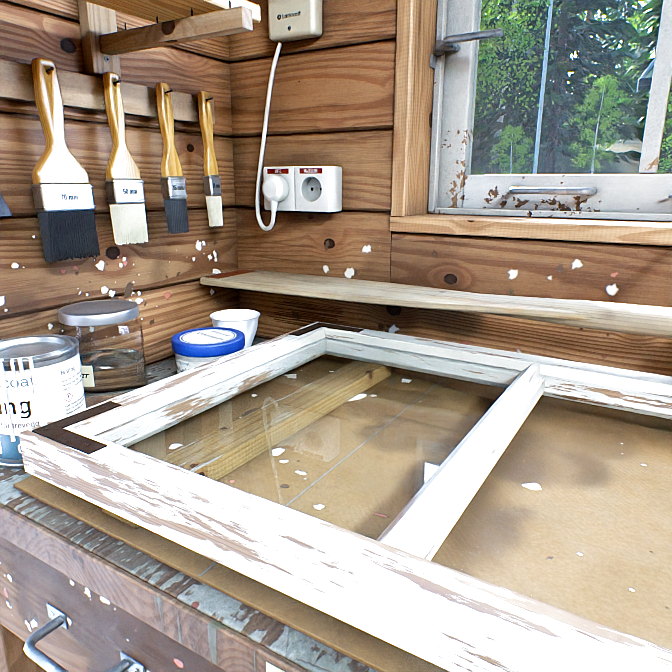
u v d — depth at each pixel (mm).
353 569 326
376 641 352
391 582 315
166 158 825
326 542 350
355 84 850
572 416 696
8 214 630
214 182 908
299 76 898
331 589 337
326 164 908
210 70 930
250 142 978
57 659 583
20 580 587
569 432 651
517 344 810
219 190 919
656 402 631
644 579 409
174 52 862
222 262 1022
